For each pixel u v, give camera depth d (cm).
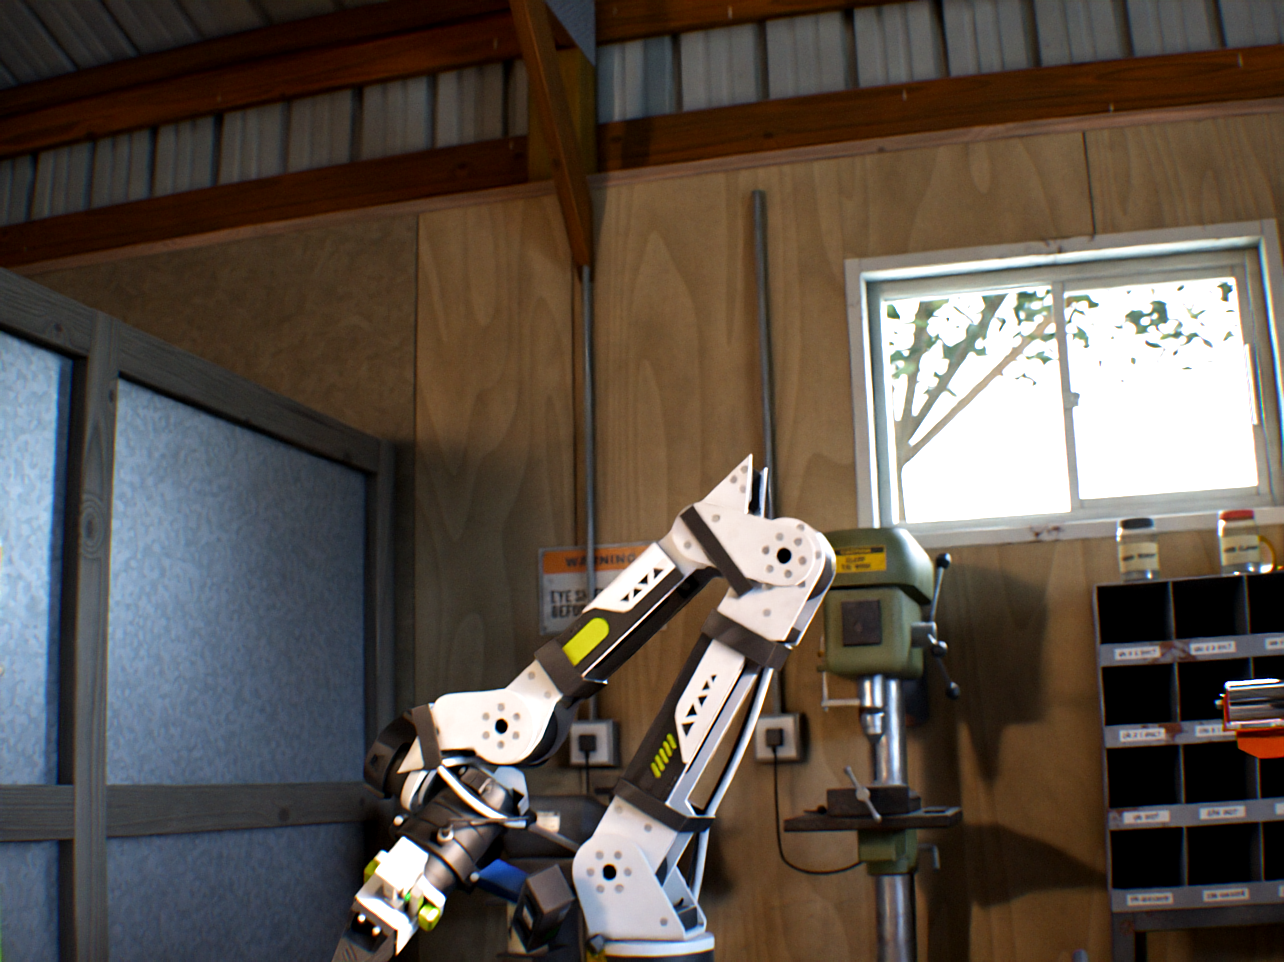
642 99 384.8
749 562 108.3
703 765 112.2
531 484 351.5
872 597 274.7
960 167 337.1
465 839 109.9
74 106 433.9
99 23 409.2
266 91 413.9
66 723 234.6
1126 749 301.6
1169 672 292.1
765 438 334.8
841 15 374.8
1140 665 279.8
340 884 323.7
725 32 381.9
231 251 387.6
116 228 419.9
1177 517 309.4
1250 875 281.4
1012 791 308.8
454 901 337.8
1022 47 358.9
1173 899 265.9
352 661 339.9
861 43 370.7
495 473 354.6
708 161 354.0
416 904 105.7
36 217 434.6
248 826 282.9
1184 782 297.1
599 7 388.9
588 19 381.9
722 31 382.1
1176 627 303.4
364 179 398.8
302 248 381.4
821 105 366.5
